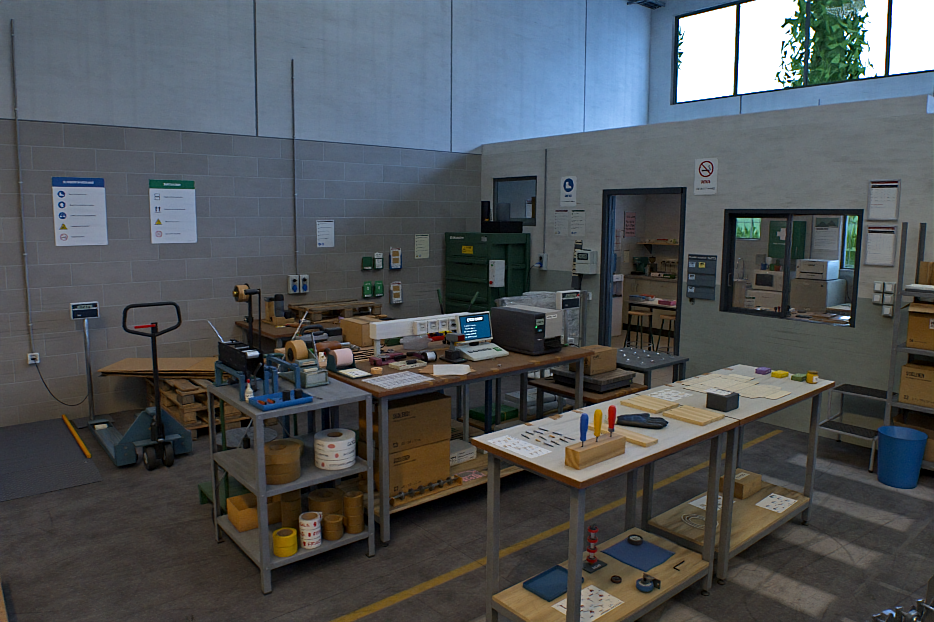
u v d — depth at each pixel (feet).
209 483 13.464
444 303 27.323
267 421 18.522
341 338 15.199
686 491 14.207
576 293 16.735
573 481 7.608
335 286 24.007
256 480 9.966
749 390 11.513
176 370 18.181
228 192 21.150
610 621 8.586
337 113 23.320
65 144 18.030
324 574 10.805
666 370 25.698
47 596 9.905
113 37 18.494
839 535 12.086
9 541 11.583
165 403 18.381
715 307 20.012
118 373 18.196
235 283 21.617
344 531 11.302
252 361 10.978
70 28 17.768
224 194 21.074
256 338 22.280
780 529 12.379
